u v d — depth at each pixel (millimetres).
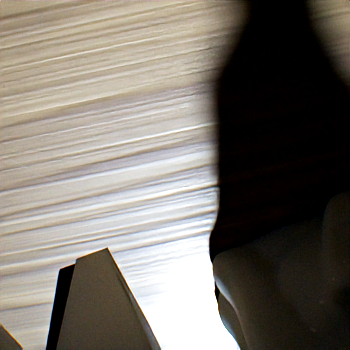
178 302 167
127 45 141
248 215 159
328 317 128
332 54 145
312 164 155
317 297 135
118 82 144
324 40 144
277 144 152
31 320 166
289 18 142
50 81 142
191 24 140
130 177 152
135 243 159
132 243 159
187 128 149
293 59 145
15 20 137
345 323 125
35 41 139
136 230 158
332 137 153
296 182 157
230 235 161
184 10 139
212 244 161
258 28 142
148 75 144
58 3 136
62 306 50
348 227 139
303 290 139
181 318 169
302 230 155
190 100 147
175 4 139
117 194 154
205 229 159
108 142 149
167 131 149
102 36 140
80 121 146
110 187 153
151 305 167
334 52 145
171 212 157
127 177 152
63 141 148
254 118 150
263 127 151
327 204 150
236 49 143
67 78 143
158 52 142
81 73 142
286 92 148
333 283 129
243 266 153
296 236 154
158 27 140
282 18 142
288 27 142
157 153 151
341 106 150
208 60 144
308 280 140
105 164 151
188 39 142
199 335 172
